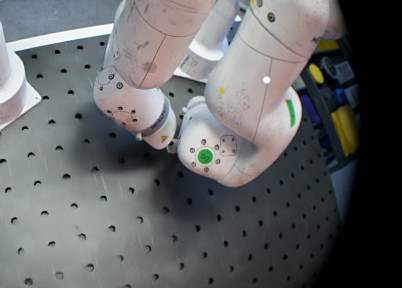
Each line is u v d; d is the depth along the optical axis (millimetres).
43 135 518
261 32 179
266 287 352
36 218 454
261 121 223
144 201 457
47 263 420
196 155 310
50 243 446
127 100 350
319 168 442
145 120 377
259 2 171
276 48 171
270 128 219
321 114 730
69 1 1795
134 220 444
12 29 1697
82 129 520
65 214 455
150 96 363
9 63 463
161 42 238
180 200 452
